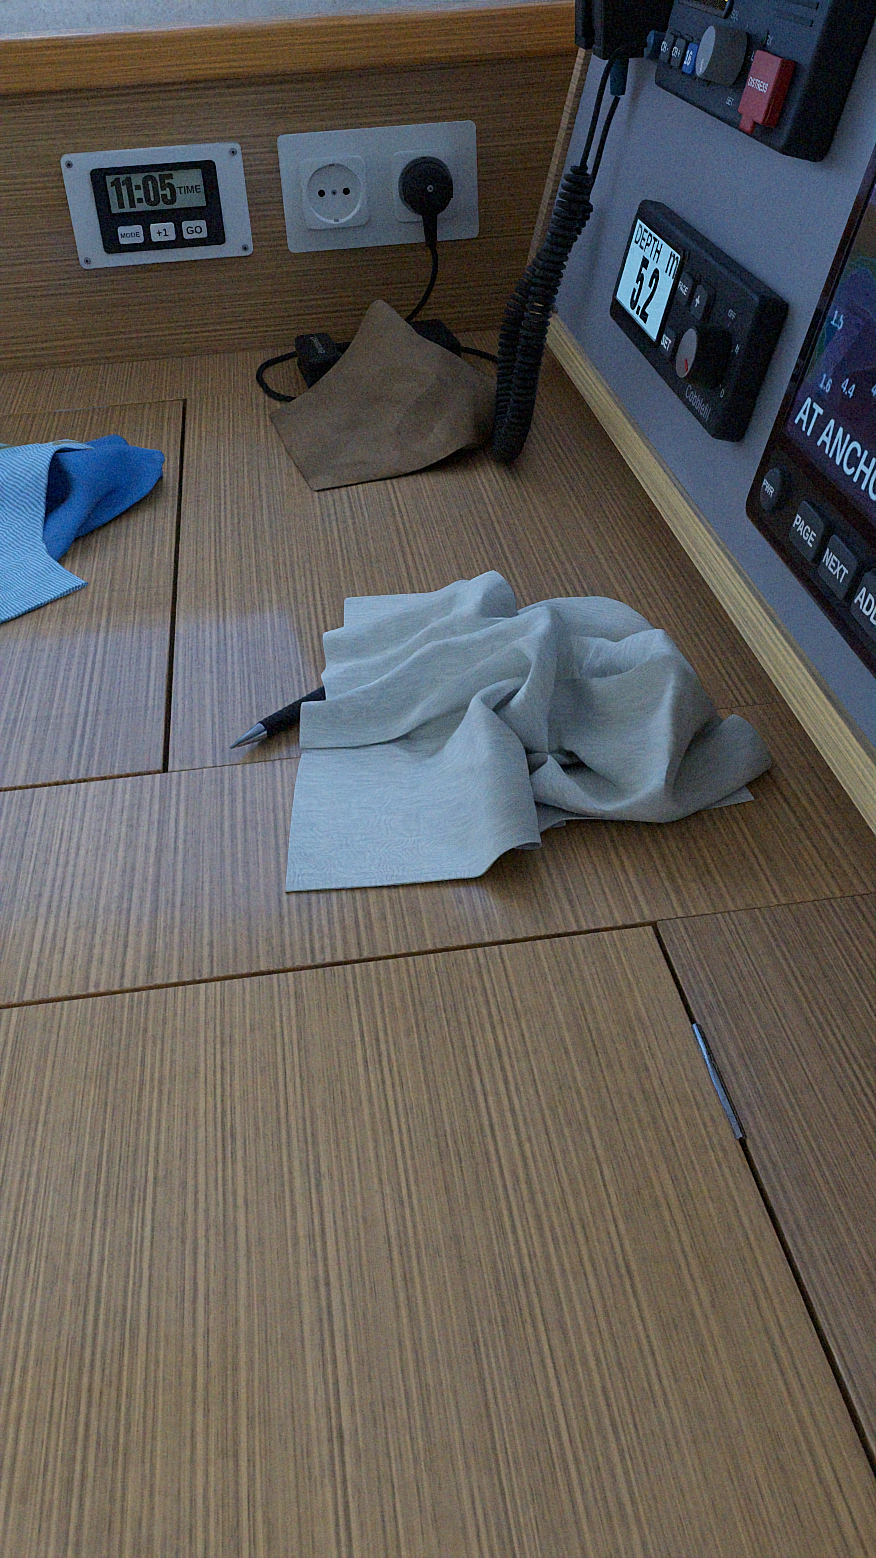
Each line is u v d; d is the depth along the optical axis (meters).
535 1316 0.375
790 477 0.535
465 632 0.624
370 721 0.617
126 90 0.982
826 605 0.497
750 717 0.618
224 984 0.490
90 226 1.023
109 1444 0.351
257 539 0.801
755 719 0.616
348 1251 0.395
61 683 0.673
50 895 0.536
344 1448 0.347
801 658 0.529
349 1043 0.463
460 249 1.076
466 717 0.574
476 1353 0.367
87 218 1.019
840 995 0.470
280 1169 0.420
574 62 1.012
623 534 0.783
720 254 0.639
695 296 0.634
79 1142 0.433
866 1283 0.378
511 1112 0.435
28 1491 0.342
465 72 1.006
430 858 0.542
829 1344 0.365
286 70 0.975
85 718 0.645
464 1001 0.477
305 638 0.699
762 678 0.645
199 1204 0.411
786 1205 0.401
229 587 0.751
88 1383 0.365
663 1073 0.445
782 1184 0.407
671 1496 0.333
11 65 0.950
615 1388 0.357
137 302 1.066
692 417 0.670
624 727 0.572
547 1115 0.433
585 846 0.546
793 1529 0.325
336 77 0.996
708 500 0.641
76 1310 0.383
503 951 0.497
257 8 1.151
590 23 0.818
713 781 0.564
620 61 0.798
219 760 0.610
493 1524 0.330
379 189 1.039
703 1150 0.419
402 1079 0.448
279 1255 0.395
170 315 1.074
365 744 0.610
